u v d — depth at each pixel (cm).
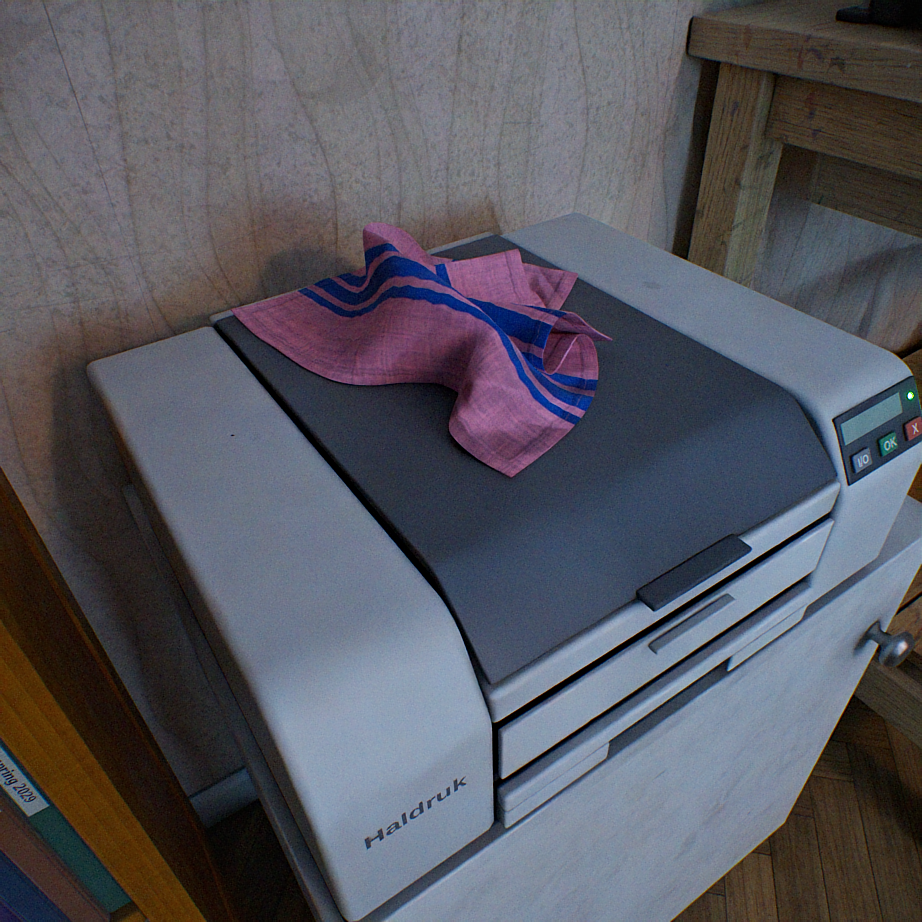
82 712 45.5
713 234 85.3
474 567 34.1
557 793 42.4
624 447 39.8
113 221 55.3
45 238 53.4
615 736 43.9
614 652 43.0
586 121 74.7
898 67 60.7
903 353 148.2
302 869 39.8
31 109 49.0
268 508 37.5
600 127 76.1
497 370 40.4
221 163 57.4
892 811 97.8
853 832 96.0
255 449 41.3
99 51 49.4
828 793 100.0
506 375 40.7
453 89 64.9
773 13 73.7
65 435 61.8
